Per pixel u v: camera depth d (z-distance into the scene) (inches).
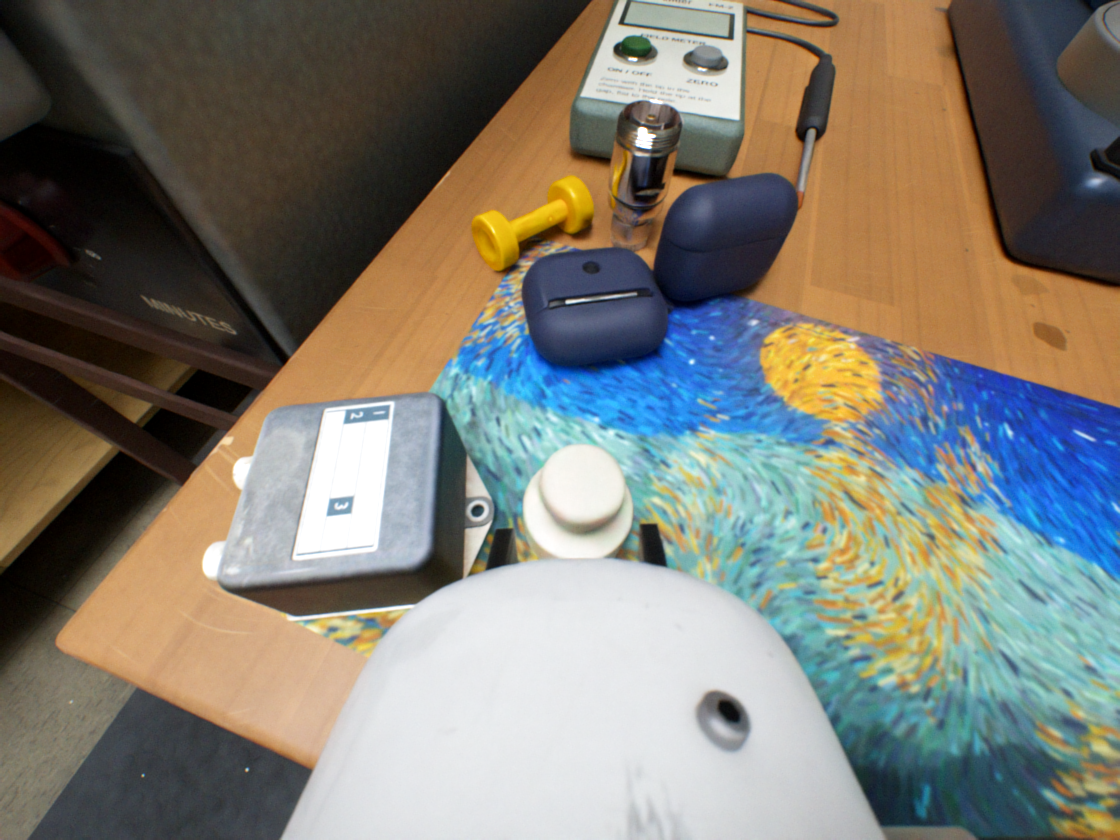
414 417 5.01
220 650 5.07
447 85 11.08
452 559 4.90
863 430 6.79
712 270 7.14
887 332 7.91
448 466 5.13
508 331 7.50
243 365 9.91
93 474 31.29
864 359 7.49
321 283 9.09
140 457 26.83
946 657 5.25
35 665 31.51
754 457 6.48
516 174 9.87
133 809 27.82
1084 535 6.08
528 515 5.22
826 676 5.11
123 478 38.61
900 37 14.42
